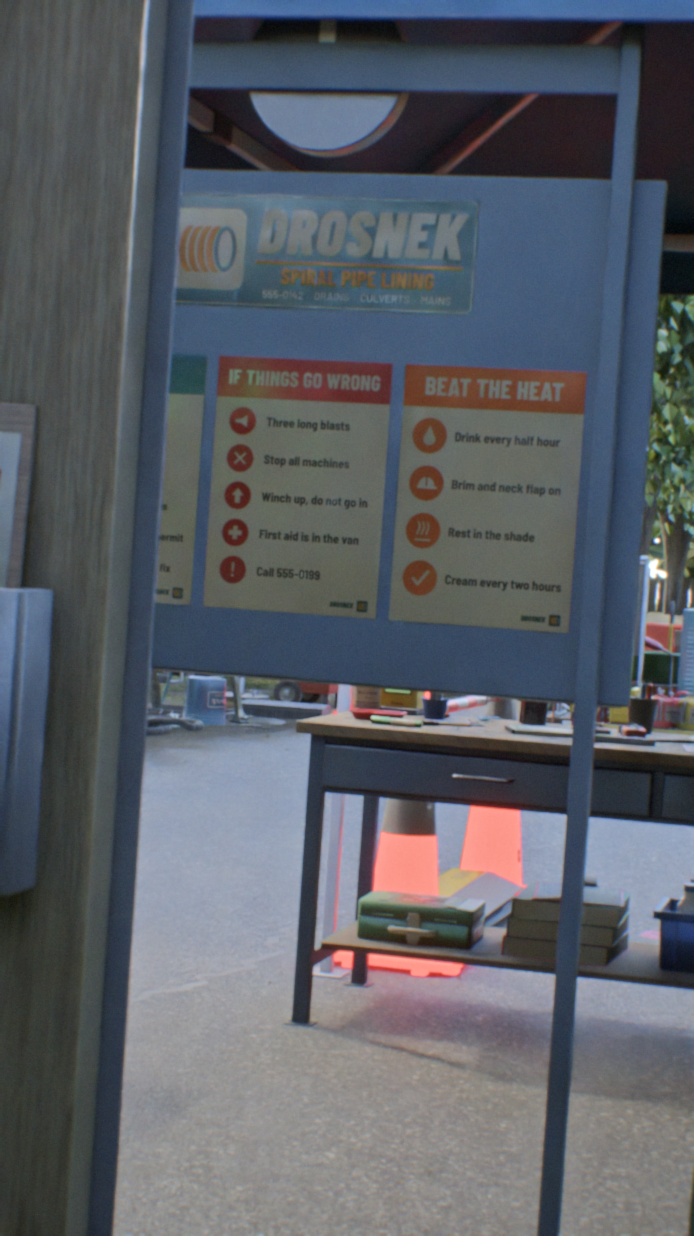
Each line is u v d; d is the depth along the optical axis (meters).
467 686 3.366
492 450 3.352
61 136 1.520
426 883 6.648
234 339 3.449
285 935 7.030
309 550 3.423
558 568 3.330
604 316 3.280
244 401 3.445
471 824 8.016
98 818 1.532
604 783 5.493
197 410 3.464
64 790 1.526
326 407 3.414
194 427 3.465
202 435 3.463
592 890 5.931
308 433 3.421
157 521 1.562
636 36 3.264
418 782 5.606
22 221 1.527
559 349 3.326
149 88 1.525
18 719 1.474
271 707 16.457
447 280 3.366
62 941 1.528
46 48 1.522
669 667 18.821
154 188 1.551
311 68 3.397
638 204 3.296
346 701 6.391
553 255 3.327
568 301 3.322
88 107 1.516
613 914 5.686
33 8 1.523
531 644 3.342
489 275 3.351
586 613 3.291
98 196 1.515
